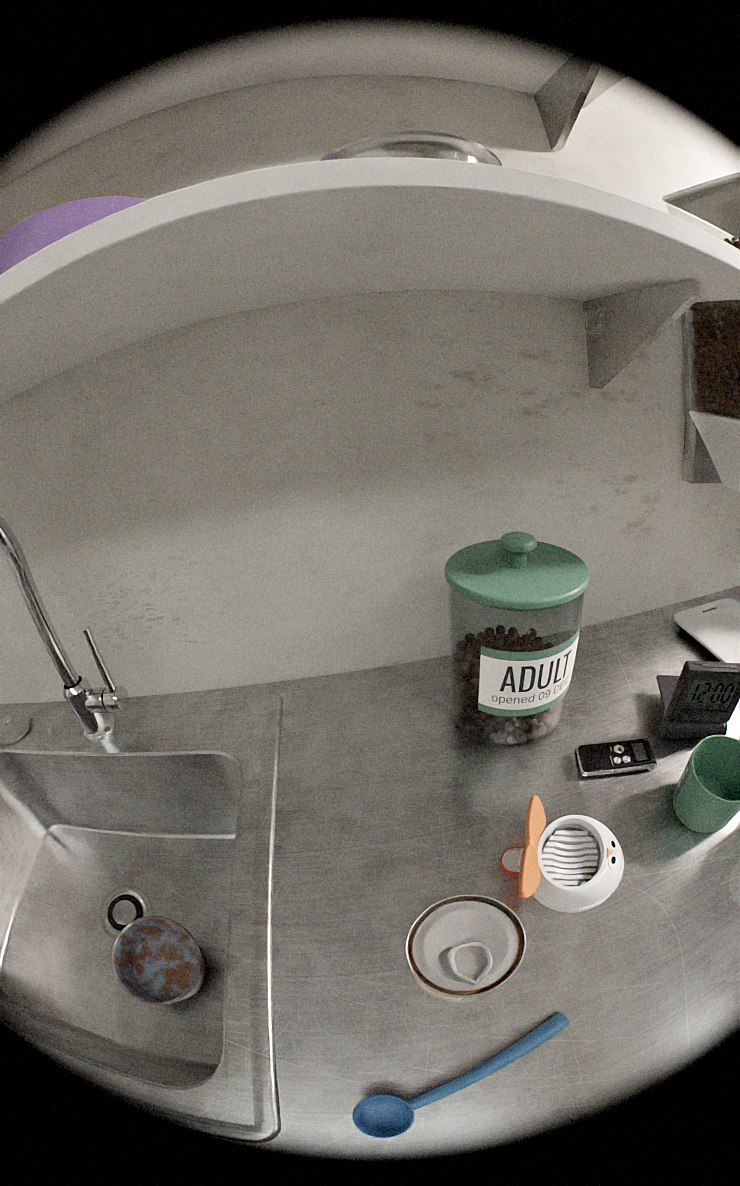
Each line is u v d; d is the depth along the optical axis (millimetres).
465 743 404
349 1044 148
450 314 360
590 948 185
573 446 437
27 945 253
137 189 238
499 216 160
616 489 467
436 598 506
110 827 472
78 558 424
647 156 235
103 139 181
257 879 277
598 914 209
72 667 413
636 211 130
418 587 497
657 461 455
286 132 233
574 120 192
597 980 159
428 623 521
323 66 167
